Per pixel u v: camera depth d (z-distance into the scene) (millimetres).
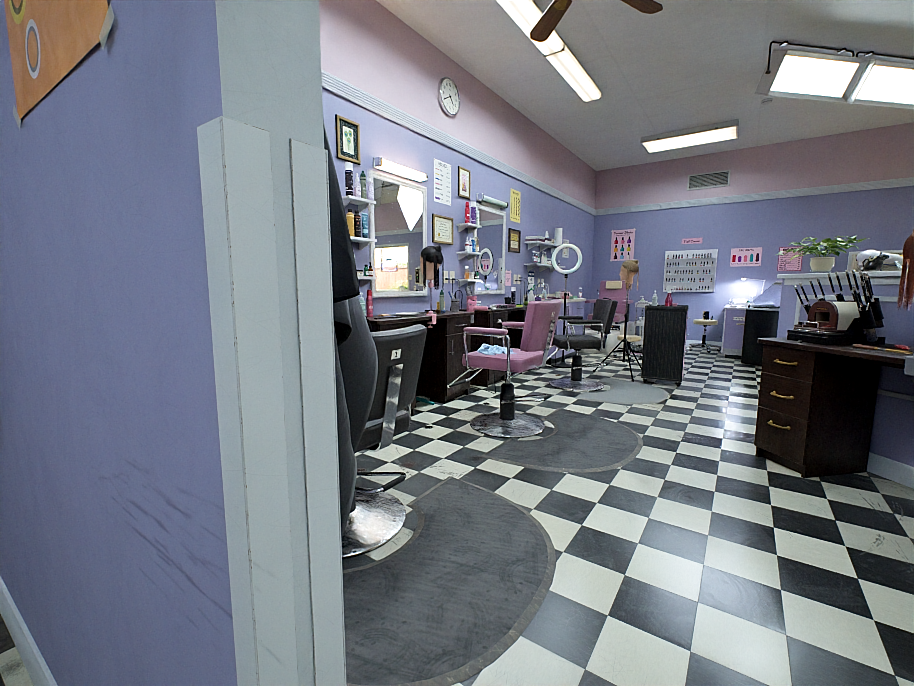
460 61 4186
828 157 6243
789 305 2882
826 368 2271
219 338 374
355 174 3254
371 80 3317
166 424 468
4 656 1210
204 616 463
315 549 444
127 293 494
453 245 4403
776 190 6626
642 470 2436
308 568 442
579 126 5884
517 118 5353
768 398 2522
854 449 2377
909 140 5760
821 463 2348
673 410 3617
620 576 1545
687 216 7355
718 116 5534
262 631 400
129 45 422
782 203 6600
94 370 594
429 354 3853
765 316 5466
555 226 6659
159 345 457
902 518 1934
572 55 4035
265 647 404
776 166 6595
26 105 644
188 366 421
